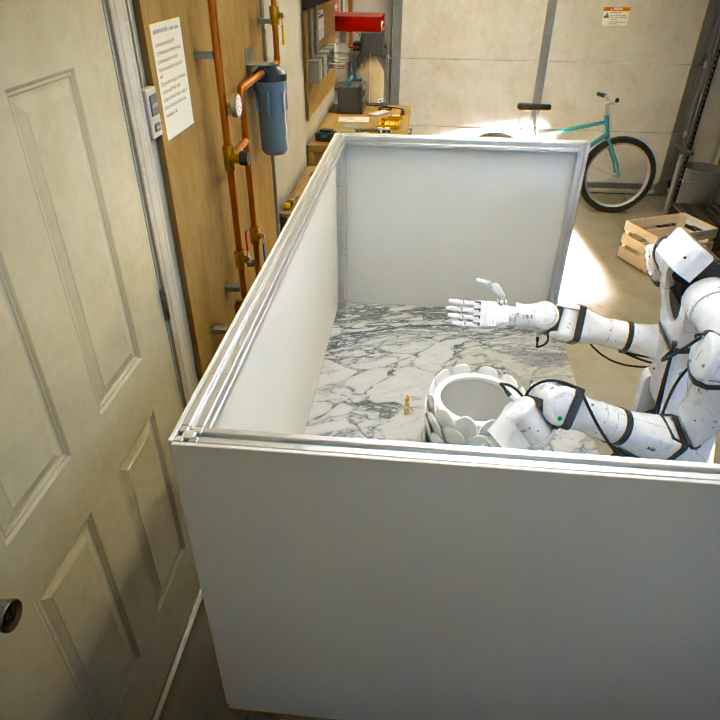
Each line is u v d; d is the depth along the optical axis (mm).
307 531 797
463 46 5026
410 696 997
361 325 2177
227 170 1863
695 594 791
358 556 815
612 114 5200
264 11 2446
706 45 4893
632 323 1663
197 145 1760
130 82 1347
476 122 5343
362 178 2055
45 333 1115
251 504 779
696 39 4836
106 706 1447
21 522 1082
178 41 1581
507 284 2217
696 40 4840
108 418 1370
